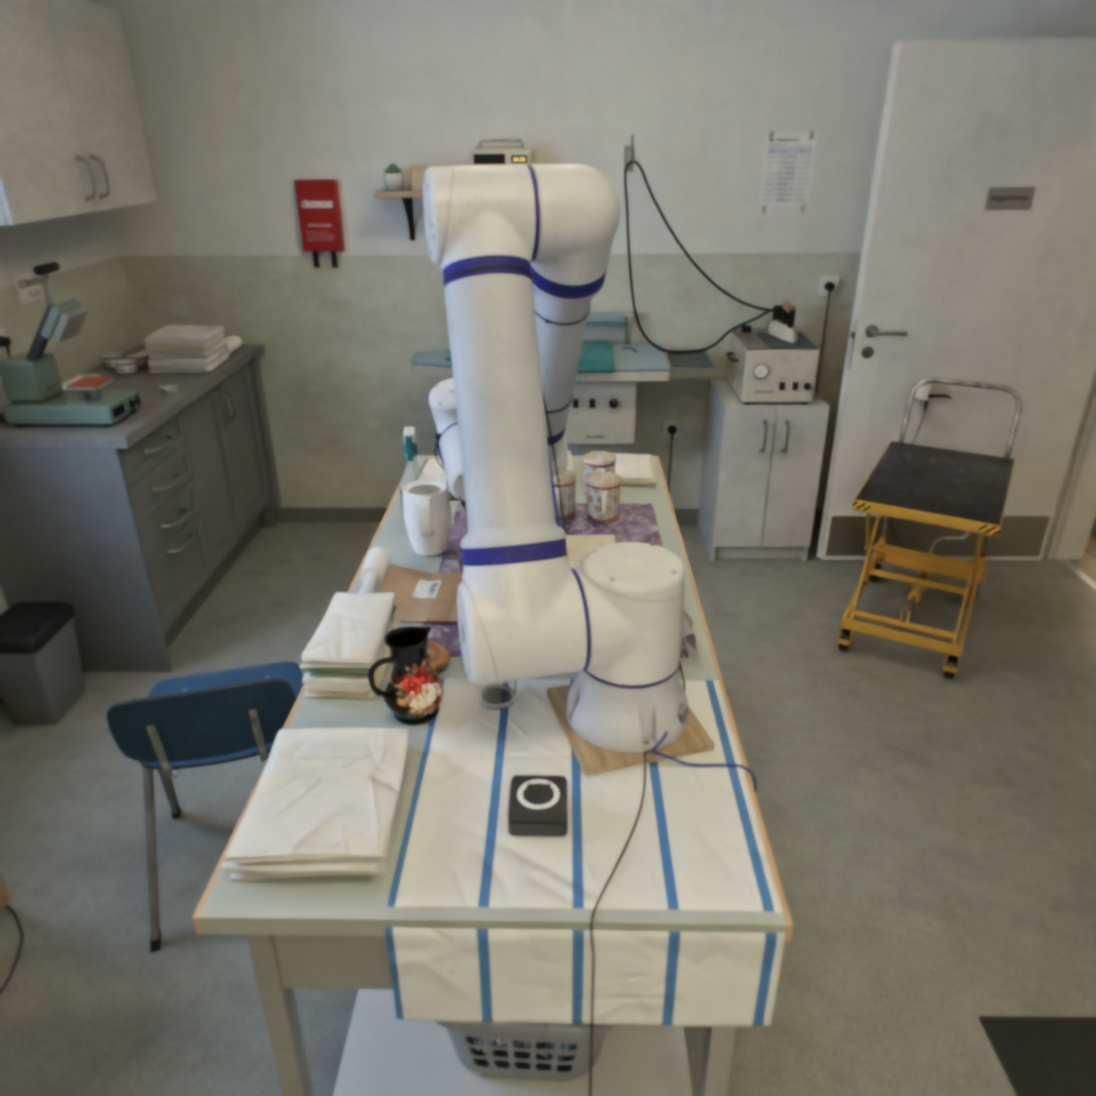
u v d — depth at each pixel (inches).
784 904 42.44
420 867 44.68
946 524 110.65
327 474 166.88
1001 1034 73.23
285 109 138.91
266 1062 71.70
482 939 42.12
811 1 130.76
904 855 91.48
